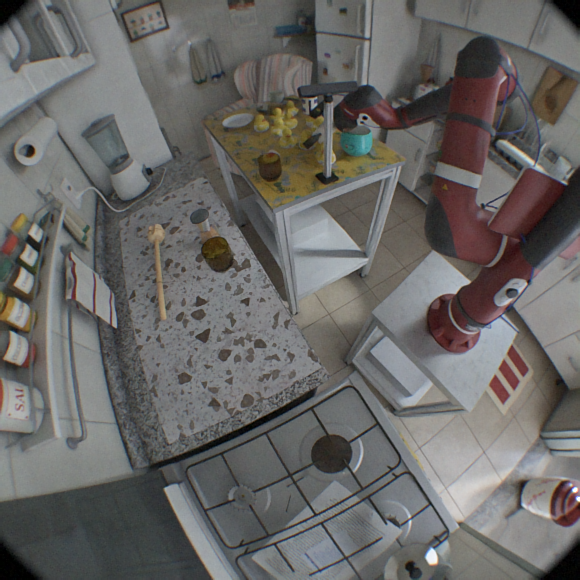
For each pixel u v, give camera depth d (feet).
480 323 1.784
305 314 5.119
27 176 1.410
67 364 1.317
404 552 0.778
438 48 3.729
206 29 4.707
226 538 1.240
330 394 1.801
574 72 1.717
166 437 1.604
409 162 5.726
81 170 2.695
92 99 2.109
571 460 2.582
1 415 0.510
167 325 2.081
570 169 2.675
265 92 6.200
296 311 5.097
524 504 2.343
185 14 4.061
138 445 1.523
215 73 5.960
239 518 1.348
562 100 2.174
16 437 0.640
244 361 1.882
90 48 1.594
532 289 3.623
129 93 2.356
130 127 2.749
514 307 4.232
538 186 0.880
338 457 1.490
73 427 1.065
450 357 2.151
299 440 1.646
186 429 1.633
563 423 2.712
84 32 1.404
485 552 1.697
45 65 0.631
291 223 4.795
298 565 1.081
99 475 1.016
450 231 1.503
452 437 3.569
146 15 3.567
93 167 2.840
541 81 2.344
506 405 3.614
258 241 6.163
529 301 3.780
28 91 0.499
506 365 4.021
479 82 0.951
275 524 1.316
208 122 3.860
